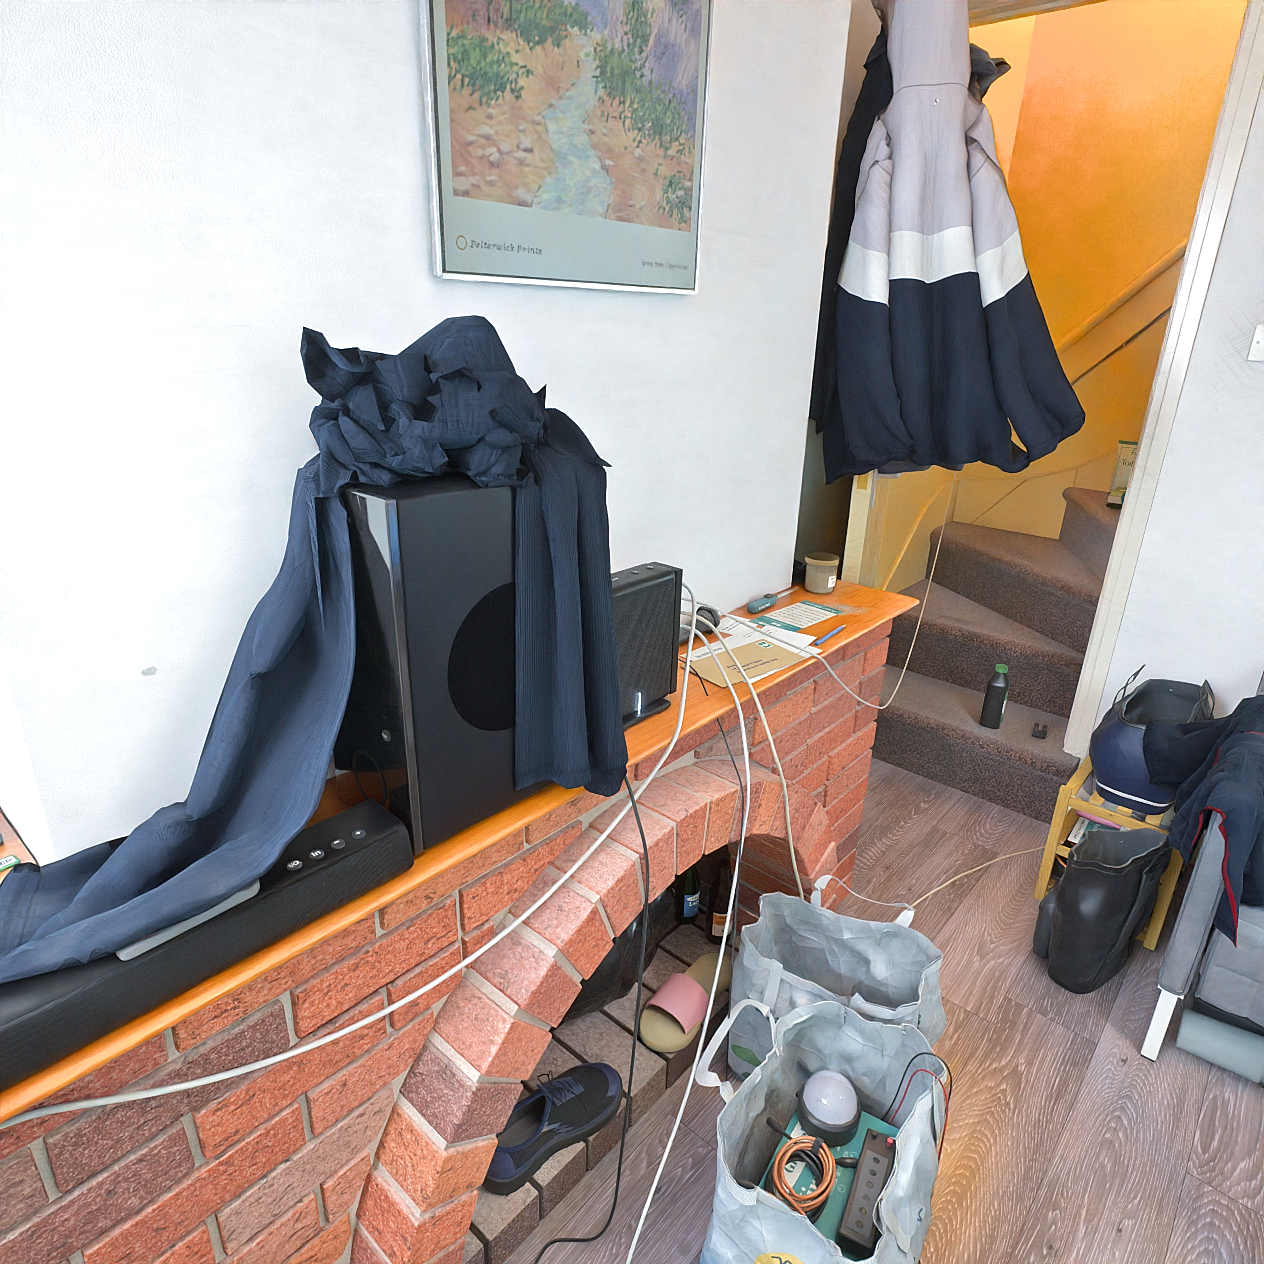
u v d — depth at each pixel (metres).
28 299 0.713
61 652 0.803
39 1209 0.722
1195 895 1.527
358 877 0.843
